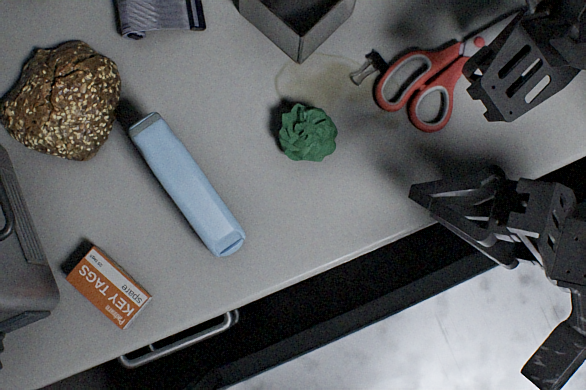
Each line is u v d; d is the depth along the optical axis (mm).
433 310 869
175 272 694
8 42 722
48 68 686
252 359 1410
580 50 502
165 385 1533
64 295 688
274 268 697
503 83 558
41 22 726
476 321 868
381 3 737
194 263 696
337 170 711
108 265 668
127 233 698
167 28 710
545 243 471
